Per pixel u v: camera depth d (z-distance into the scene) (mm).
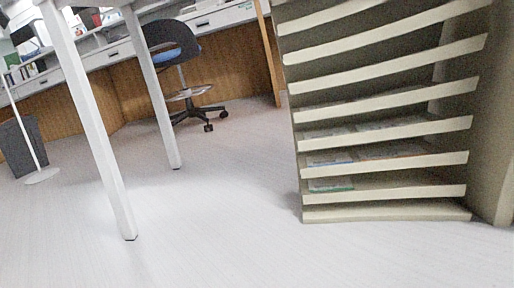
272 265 746
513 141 539
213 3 2072
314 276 648
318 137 794
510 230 581
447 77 663
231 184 1246
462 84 572
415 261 574
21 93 3153
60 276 1103
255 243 856
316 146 755
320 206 837
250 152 1465
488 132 579
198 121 2375
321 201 788
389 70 616
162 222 1188
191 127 2284
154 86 1470
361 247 658
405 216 671
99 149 1030
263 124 1768
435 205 665
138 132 2745
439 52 573
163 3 2503
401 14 661
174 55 1942
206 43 2500
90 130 1014
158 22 1846
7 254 1424
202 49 2545
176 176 1543
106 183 1079
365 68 635
